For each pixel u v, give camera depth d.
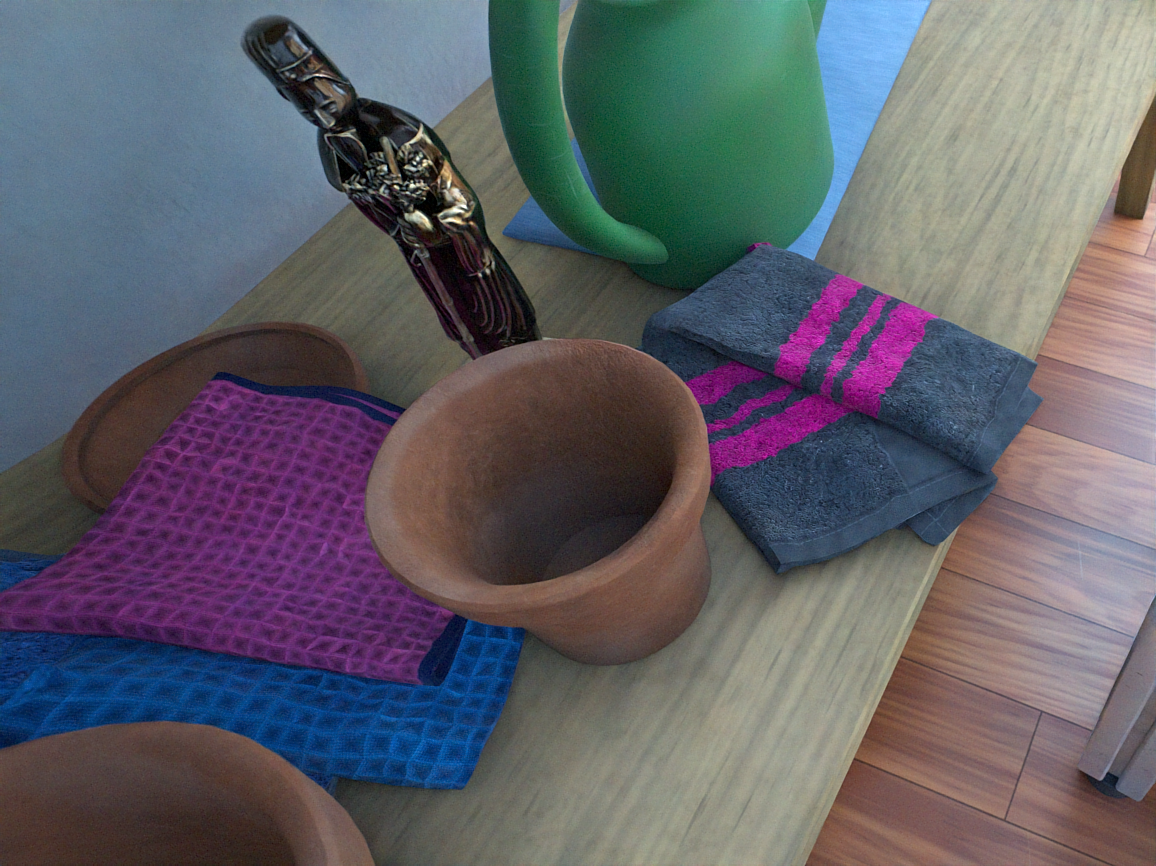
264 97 0.510
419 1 0.579
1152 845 0.529
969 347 0.446
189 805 0.247
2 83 0.429
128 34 0.454
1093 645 0.595
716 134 0.420
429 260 0.333
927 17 0.632
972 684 0.579
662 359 0.425
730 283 0.441
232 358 0.441
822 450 0.409
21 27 0.429
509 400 0.339
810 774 0.352
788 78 0.441
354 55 0.550
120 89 0.456
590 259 0.499
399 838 0.336
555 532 0.390
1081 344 0.737
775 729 0.361
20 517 0.407
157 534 0.354
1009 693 0.576
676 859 0.334
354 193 0.303
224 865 0.279
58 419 0.474
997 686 0.578
